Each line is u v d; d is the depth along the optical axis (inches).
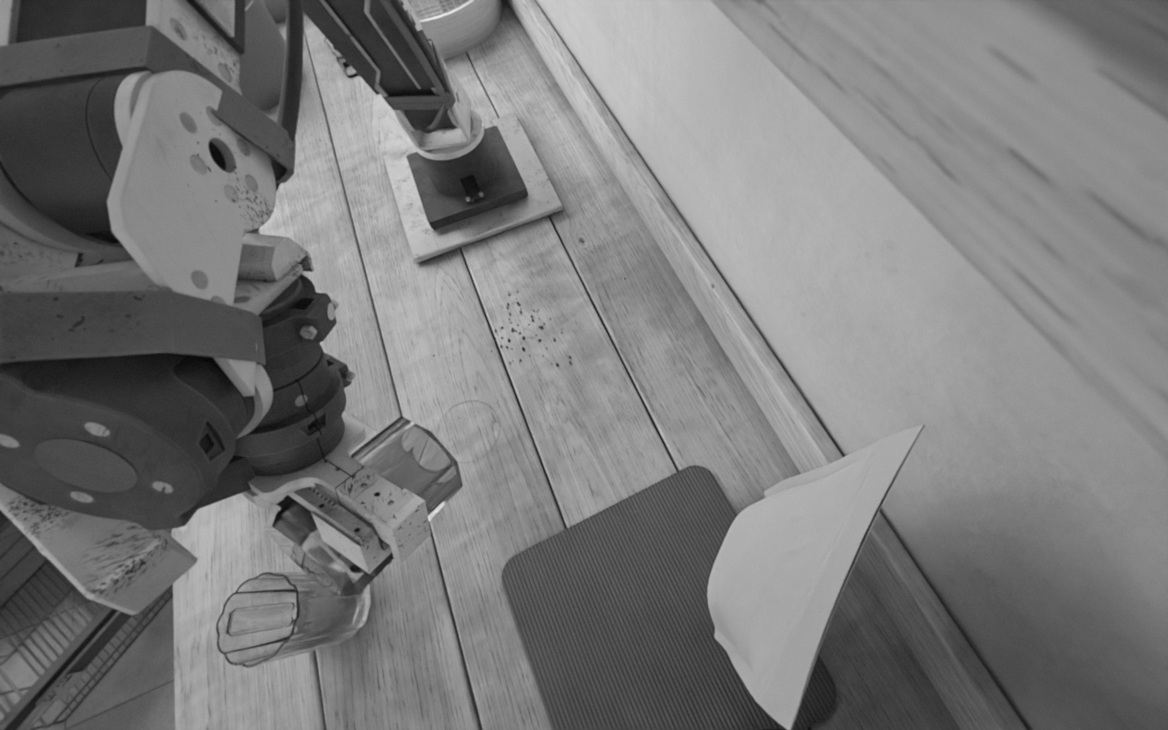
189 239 5.94
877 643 15.84
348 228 25.31
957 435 11.09
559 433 19.67
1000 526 10.96
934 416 11.54
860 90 2.03
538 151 26.94
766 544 12.61
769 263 15.90
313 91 30.60
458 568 17.65
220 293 6.32
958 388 10.51
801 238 13.70
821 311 14.20
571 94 27.29
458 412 20.35
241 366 6.53
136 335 5.36
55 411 5.11
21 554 52.52
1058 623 10.50
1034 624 11.18
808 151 11.99
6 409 5.05
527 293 22.79
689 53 15.38
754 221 15.73
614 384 20.47
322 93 30.45
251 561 18.22
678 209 21.38
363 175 26.98
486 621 16.84
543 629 16.51
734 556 14.68
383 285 23.53
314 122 29.26
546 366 21.04
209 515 19.09
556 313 22.20
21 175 5.68
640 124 21.60
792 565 10.43
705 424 19.45
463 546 17.98
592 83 25.61
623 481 18.66
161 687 46.10
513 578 17.27
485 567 17.61
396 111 19.37
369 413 20.59
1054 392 8.51
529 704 15.70
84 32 6.22
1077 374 8.02
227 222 6.59
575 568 17.29
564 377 20.76
